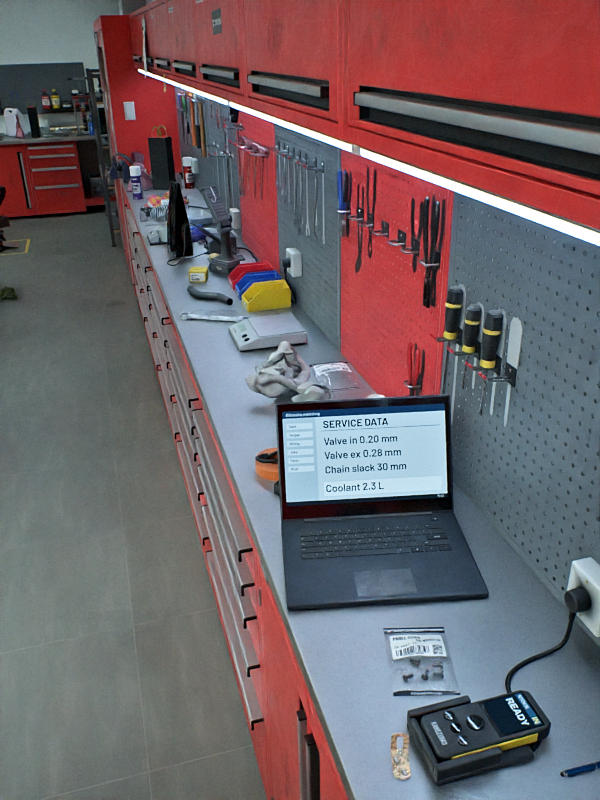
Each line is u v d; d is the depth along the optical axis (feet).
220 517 5.911
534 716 3.281
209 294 9.029
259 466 5.338
